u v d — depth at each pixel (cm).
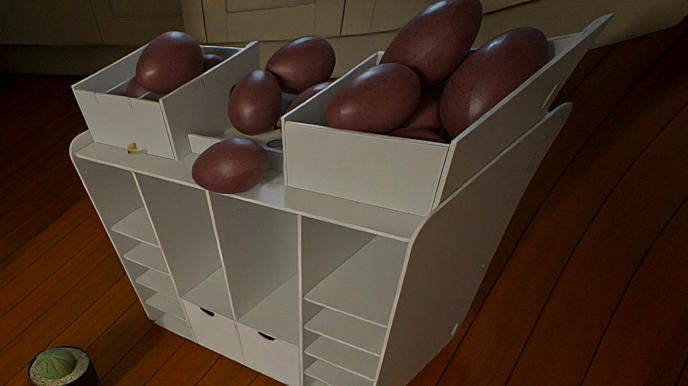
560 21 121.8
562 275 84.2
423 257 45.0
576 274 83.8
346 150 42.2
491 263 89.1
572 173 99.7
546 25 122.7
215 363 87.2
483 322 81.3
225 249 61.1
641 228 87.2
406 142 38.3
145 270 86.2
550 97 42.8
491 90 39.3
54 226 126.7
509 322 80.3
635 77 112.9
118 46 173.8
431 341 69.8
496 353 77.1
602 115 108.4
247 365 84.6
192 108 54.4
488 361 76.5
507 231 93.4
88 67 187.3
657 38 118.4
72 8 164.3
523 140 44.3
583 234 89.6
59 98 181.8
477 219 49.6
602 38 121.8
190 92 53.0
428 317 60.1
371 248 60.6
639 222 88.2
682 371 69.9
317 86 50.0
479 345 78.7
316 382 79.7
